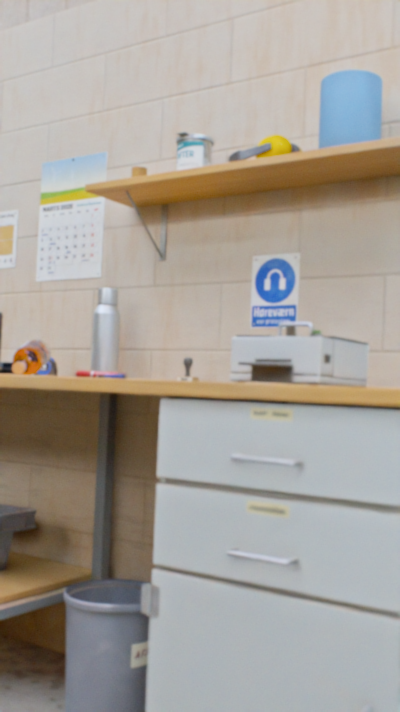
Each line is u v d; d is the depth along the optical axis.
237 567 1.485
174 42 2.422
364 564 1.345
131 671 1.876
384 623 1.316
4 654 2.486
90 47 2.623
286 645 1.415
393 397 1.321
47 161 2.704
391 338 1.971
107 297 2.345
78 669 1.885
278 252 2.169
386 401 1.327
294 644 1.407
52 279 2.650
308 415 1.422
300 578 1.410
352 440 1.371
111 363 2.333
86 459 2.517
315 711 1.376
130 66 2.518
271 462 1.413
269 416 1.466
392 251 1.984
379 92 1.902
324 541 1.389
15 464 2.698
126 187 2.217
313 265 2.106
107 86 2.568
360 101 1.869
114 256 2.505
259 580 1.457
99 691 1.861
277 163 1.925
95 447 2.499
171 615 1.561
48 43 2.738
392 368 1.964
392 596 1.314
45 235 2.682
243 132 2.259
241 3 2.291
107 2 2.592
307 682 1.388
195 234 2.331
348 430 1.376
